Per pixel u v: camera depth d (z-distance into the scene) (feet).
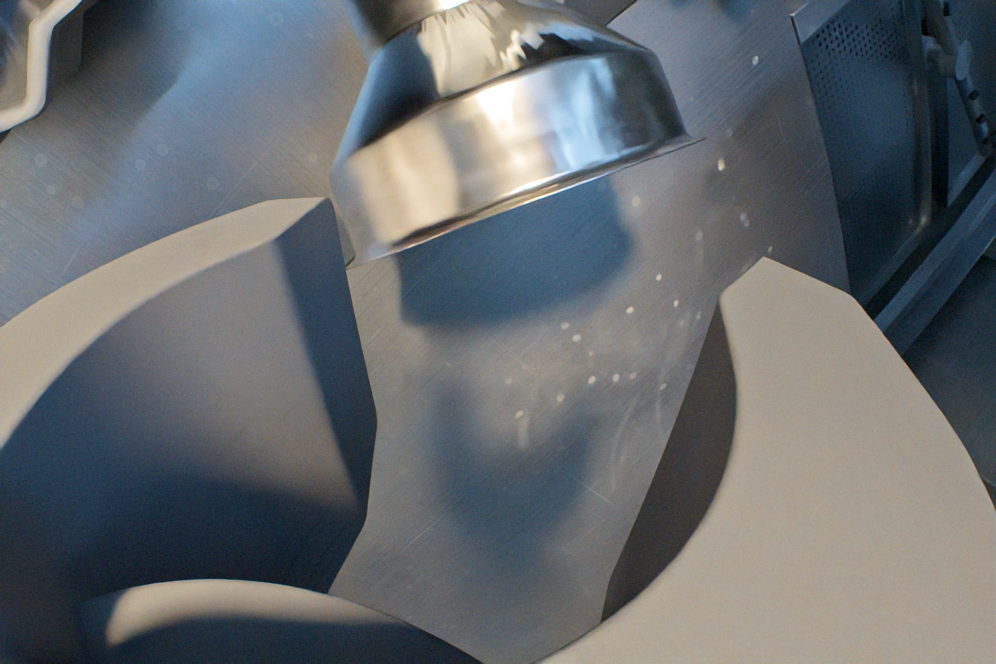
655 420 1.380
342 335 0.309
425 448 1.091
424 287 0.886
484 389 1.067
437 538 1.282
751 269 0.204
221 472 0.202
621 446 1.379
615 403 1.265
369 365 0.926
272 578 0.249
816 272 1.344
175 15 0.523
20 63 0.429
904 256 2.095
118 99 0.545
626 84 0.415
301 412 0.253
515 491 1.298
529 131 0.395
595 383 1.194
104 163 0.577
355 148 0.448
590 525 1.553
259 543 0.235
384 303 0.872
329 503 0.300
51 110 0.510
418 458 1.099
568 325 1.064
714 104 0.910
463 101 0.390
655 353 1.226
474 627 1.652
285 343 0.228
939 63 1.400
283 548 0.259
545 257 0.952
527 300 0.988
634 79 0.421
